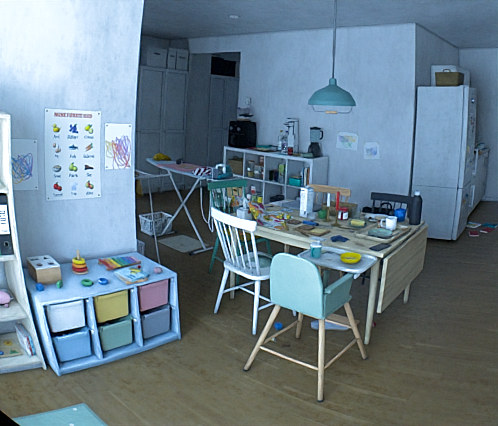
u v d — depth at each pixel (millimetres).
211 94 7381
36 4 2039
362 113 5123
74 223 2144
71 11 2240
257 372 1872
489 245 4030
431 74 5361
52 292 1609
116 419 1193
